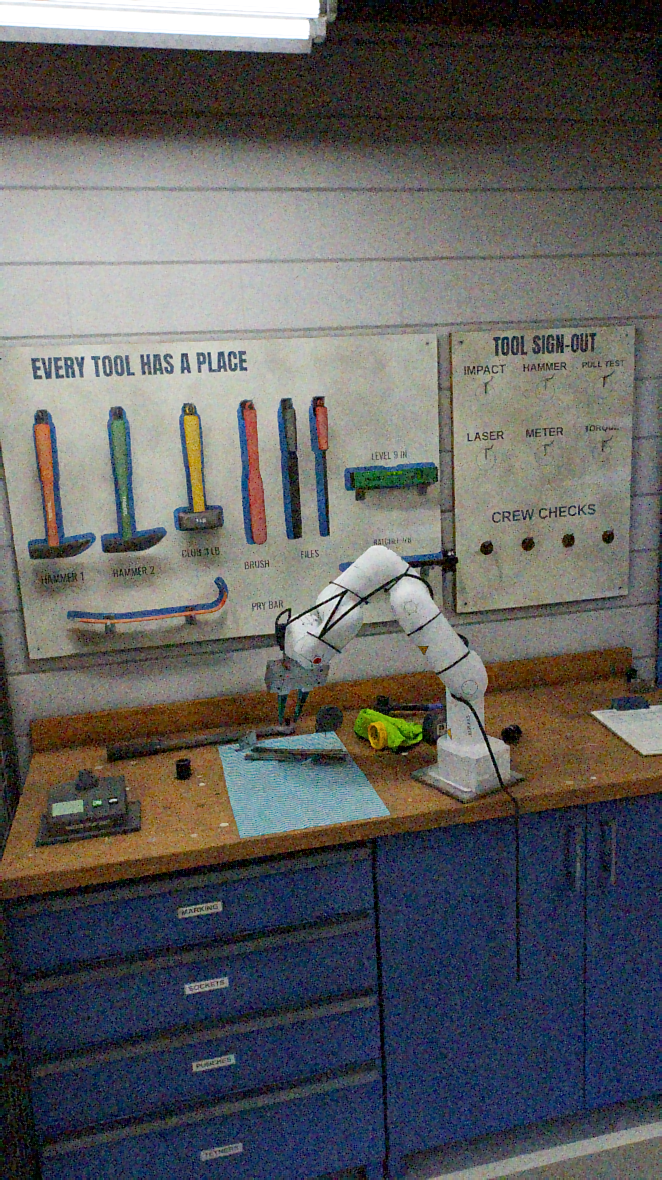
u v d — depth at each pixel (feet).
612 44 6.930
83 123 6.190
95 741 7.038
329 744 6.747
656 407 7.652
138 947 5.425
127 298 6.484
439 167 6.813
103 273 6.413
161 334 6.589
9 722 6.779
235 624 7.107
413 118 6.695
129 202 6.358
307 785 6.026
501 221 7.009
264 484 6.930
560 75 6.885
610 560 7.779
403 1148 6.199
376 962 5.845
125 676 7.053
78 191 6.268
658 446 7.733
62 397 6.456
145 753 6.705
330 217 6.700
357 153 6.652
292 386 6.825
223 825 5.512
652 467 7.762
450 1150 6.541
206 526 6.686
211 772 6.348
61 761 6.715
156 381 6.585
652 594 8.024
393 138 6.690
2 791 6.451
